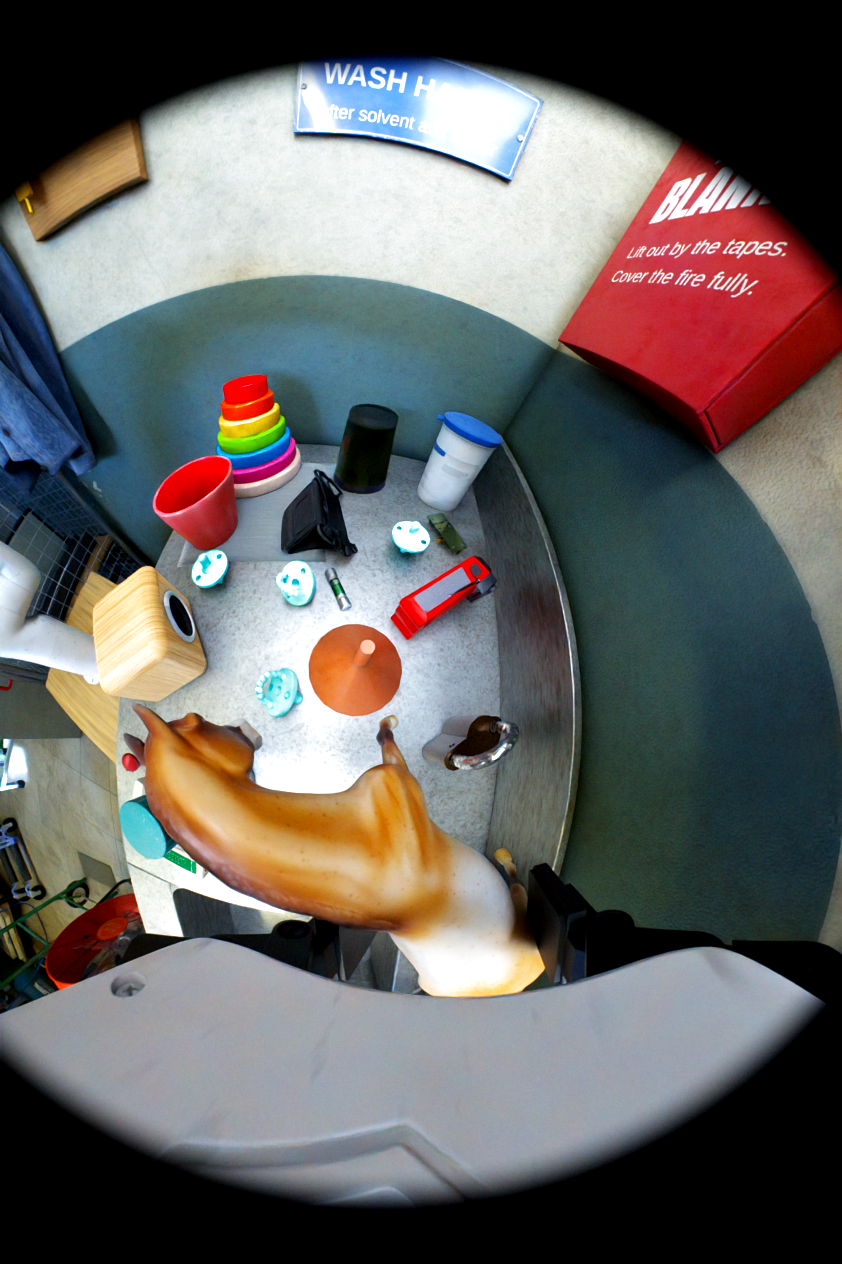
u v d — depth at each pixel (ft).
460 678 0.941
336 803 0.195
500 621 1.025
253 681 0.780
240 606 0.845
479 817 0.776
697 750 0.190
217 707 0.720
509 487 0.957
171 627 0.537
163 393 0.579
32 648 0.372
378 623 0.940
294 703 0.790
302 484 1.080
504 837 0.660
